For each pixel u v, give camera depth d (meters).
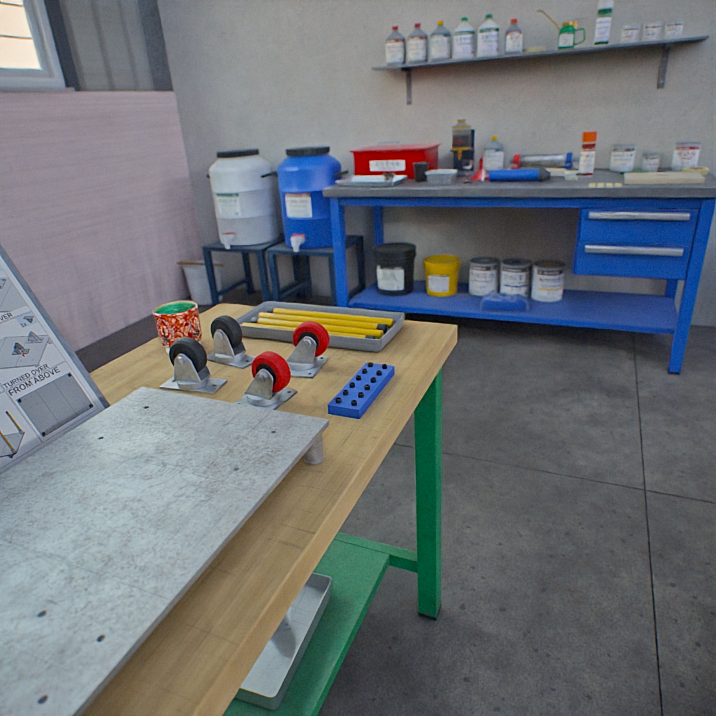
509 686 1.239
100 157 3.257
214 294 3.675
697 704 1.178
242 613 0.504
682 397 2.347
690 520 1.679
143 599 0.460
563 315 2.816
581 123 2.873
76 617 0.447
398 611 1.440
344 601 1.262
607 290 3.161
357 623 1.215
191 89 3.684
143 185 3.586
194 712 0.423
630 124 2.790
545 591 1.471
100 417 0.750
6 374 0.756
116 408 0.771
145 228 3.644
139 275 3.643
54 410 0.792
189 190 3.991
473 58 2.770
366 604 1.259
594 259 2.469
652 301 2.924
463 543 1.648
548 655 1.302
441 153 3.214
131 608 0.452
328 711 1.212
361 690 1.251
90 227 3.248
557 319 2.773
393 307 3.114
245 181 3.322
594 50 2.644
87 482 0.615
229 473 0.615
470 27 2.761
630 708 1.179
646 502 1.764
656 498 1.778
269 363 0.822
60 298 3.118
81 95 3.094
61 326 3.144
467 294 3.213
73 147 3.085
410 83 3.116
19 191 2.828
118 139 3.362
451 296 3.198
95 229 3.282
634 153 2.712
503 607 1.432
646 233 2.344
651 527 1.662
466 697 1.222
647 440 2.075
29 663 0.411
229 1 3.341
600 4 2.518
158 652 0.472
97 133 3.219
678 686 1.216
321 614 1.221
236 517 0.547
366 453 0.726
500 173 2.636
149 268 3.718
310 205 3.181
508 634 1.359
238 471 0.617
